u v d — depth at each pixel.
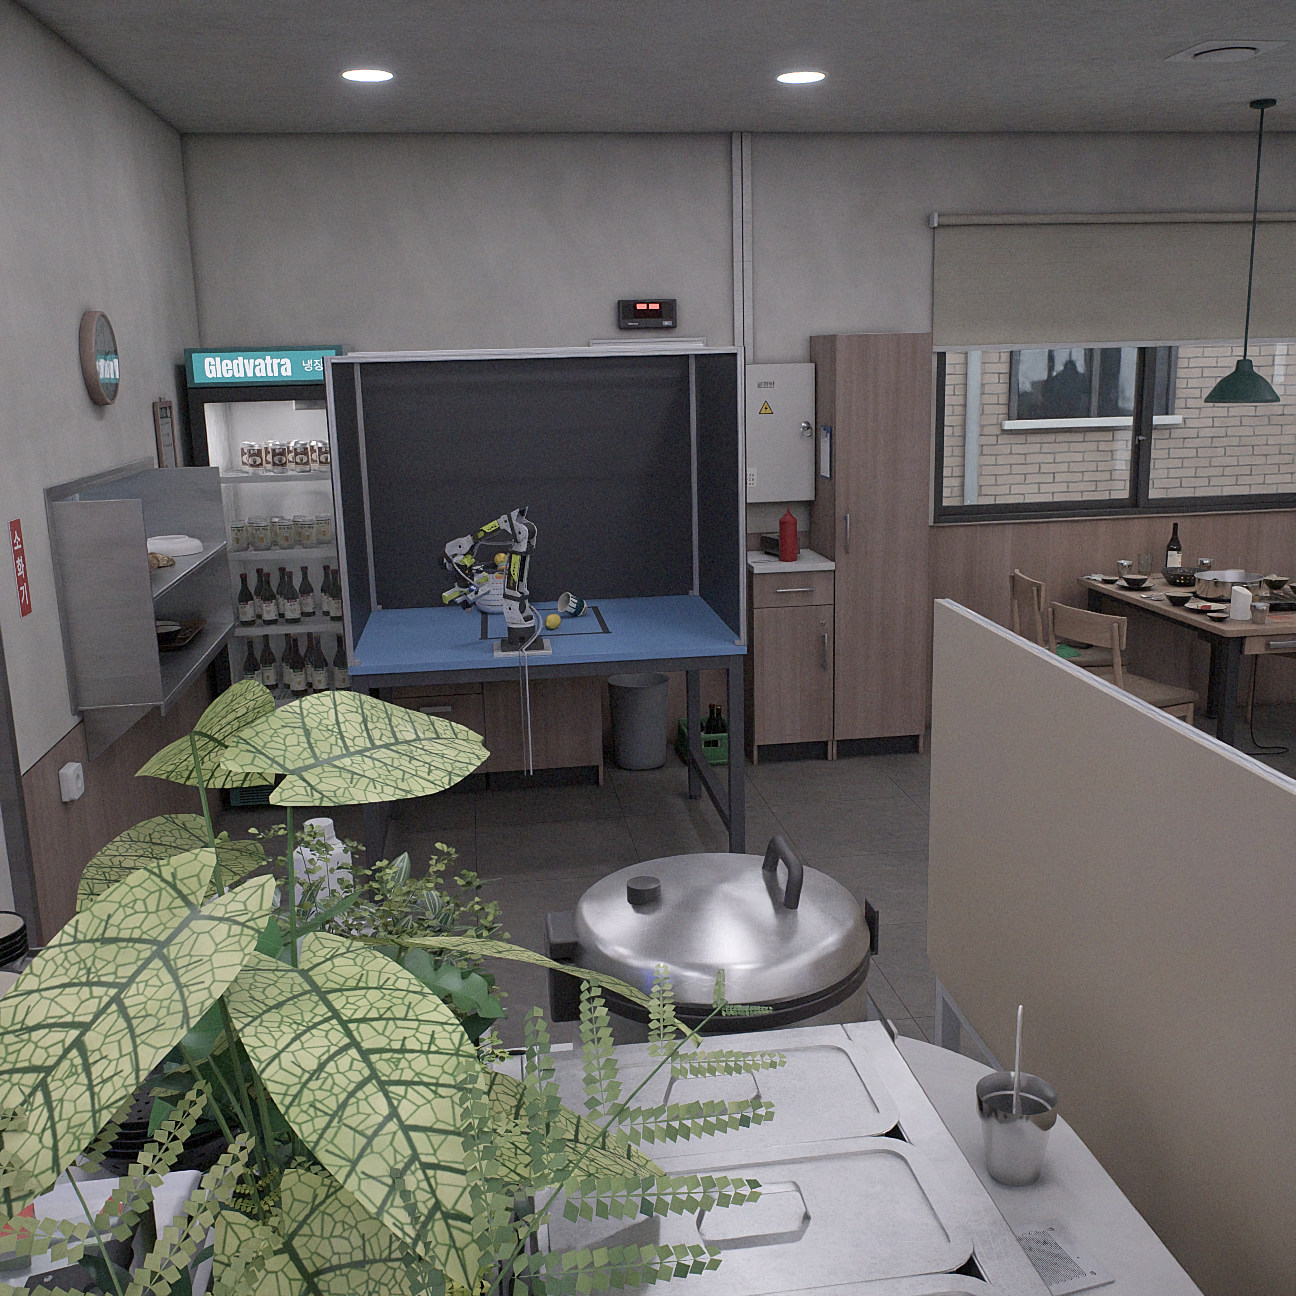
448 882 4.677
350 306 5.659
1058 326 6.109
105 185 4.223
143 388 4.573
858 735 5.944
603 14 3.717
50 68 3.709
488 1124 0.704
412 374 5.028
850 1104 1.192
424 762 0.990
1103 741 1.648
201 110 4.952
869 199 5.880
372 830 4.368
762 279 5.887
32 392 3.403
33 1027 0.716
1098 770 1.666
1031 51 4.313
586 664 4.346
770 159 5.781
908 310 6.011
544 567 5.255
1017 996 1.981
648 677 6.038
